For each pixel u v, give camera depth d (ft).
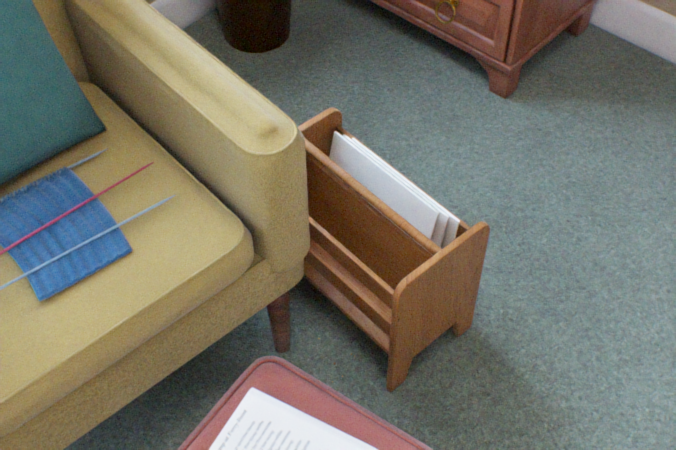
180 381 5.718
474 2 6.975
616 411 5.551
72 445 5.440
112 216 4.558
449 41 7.392
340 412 4.390
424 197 5.356
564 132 7.144
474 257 5.256
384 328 5.279
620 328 5.944
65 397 4.325
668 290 6.139
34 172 4.749
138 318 4.273
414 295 4.974
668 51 7.645
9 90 4.419
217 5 7.682
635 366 5.756
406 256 5.300
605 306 6.059
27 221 4.482
